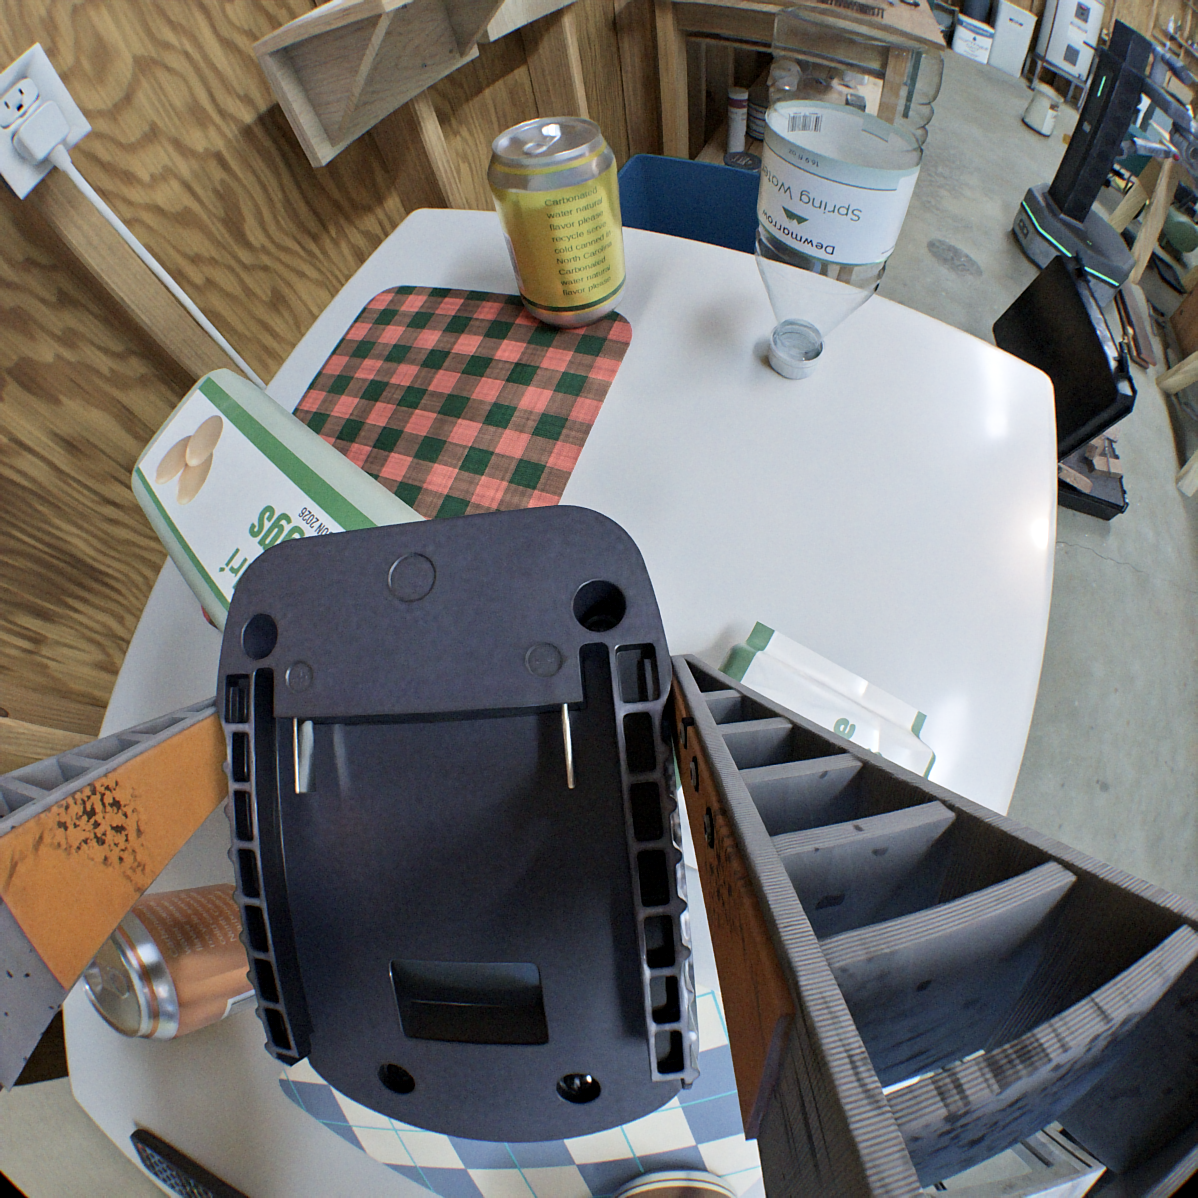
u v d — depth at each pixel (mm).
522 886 78
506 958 74
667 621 256
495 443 295
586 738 85
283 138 403
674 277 326
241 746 77
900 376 286
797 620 249
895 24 517
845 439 276
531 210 227
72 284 274
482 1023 73
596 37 773
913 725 207
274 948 64
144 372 402
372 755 85
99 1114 150
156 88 224
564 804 82
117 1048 187
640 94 978
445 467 294
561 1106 64
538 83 706
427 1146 173
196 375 399
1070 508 1080
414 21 349
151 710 271
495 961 74
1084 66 1547
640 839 71
